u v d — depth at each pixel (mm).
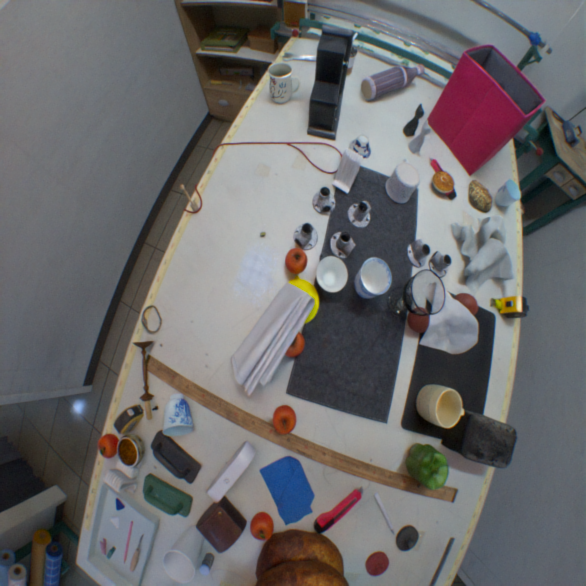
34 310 818
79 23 544
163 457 461
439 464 422
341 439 521
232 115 1653
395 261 607
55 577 739
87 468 1205
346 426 527
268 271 609
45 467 1181
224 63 1525
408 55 721
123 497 462
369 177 663
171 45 1051
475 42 786
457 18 740
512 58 729
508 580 593
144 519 467
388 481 489
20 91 467
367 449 514
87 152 873
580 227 836
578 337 757
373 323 573
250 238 629
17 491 924
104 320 1345
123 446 483
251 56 1188
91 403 1307
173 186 1640
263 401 543
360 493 476
